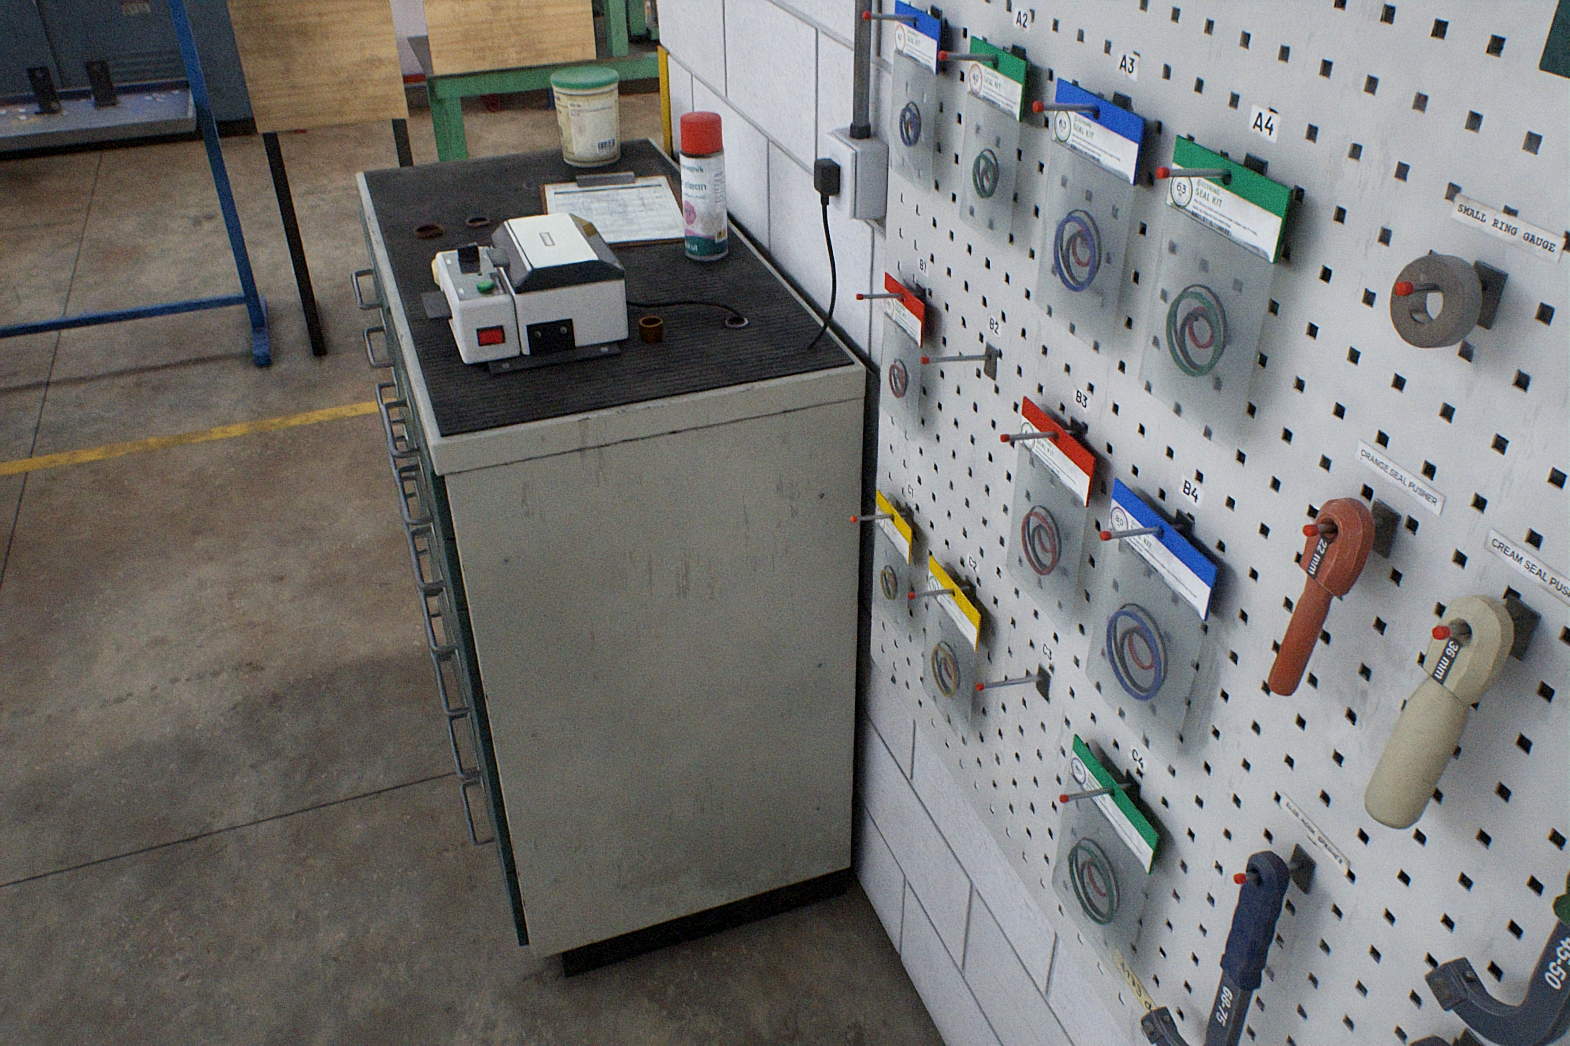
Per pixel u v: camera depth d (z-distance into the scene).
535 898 1.971
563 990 2.097
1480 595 0.728
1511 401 0.717
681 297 1.843
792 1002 2.075
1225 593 1.005
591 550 1.670
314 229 4.961
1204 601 0.993
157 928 2.208
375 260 2.110
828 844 2.145
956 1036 1.949
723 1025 2.041
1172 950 1.193
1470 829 0.810
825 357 1.678
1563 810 0.739
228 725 2.632
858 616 1.990
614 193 2.196
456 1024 2.047
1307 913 0.987
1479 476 0.748
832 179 1.559
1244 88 0.870
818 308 1.882
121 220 5.062
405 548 3.156
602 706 1.816
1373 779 0.794
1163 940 1.205
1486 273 0.713
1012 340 1.249
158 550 3.158
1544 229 0.676
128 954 2.164
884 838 2.104
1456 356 0.747
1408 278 0.715
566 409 1.568
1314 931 0.984
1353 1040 0.965
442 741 2.587
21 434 3.646
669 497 1.669
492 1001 2.081
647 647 1.788
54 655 2.824
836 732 2.010
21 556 3.142
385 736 2.600
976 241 1.278
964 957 1.861
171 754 2.563
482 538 1.604
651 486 1.650
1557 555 0.709
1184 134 0.940
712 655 1.837
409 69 6.594
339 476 3.440
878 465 1.655
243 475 3.449
